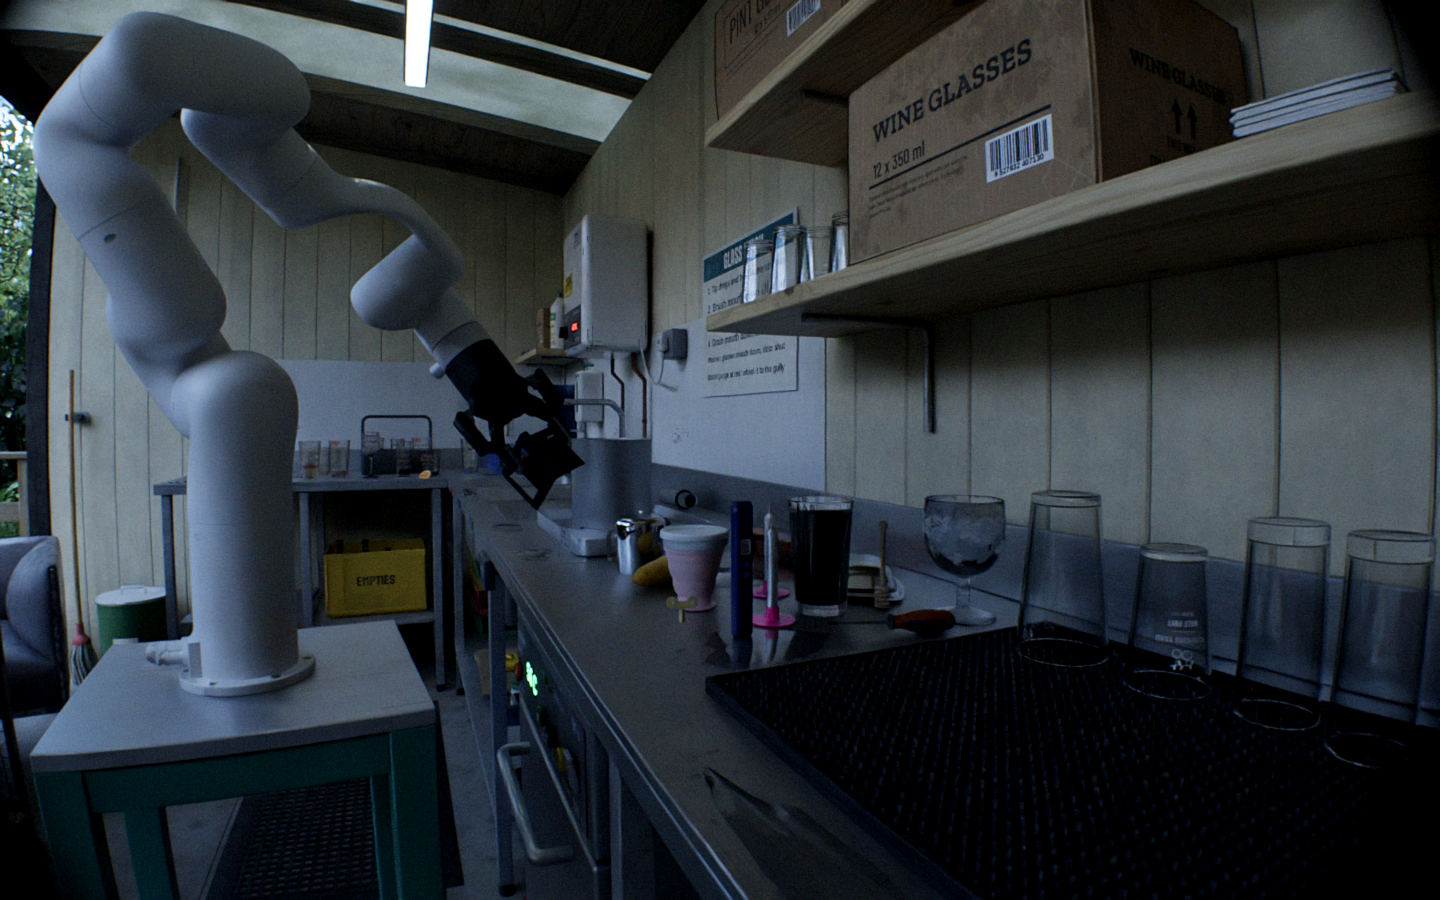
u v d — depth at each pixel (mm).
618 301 2268
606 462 1482
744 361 1678
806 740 503
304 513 2711
